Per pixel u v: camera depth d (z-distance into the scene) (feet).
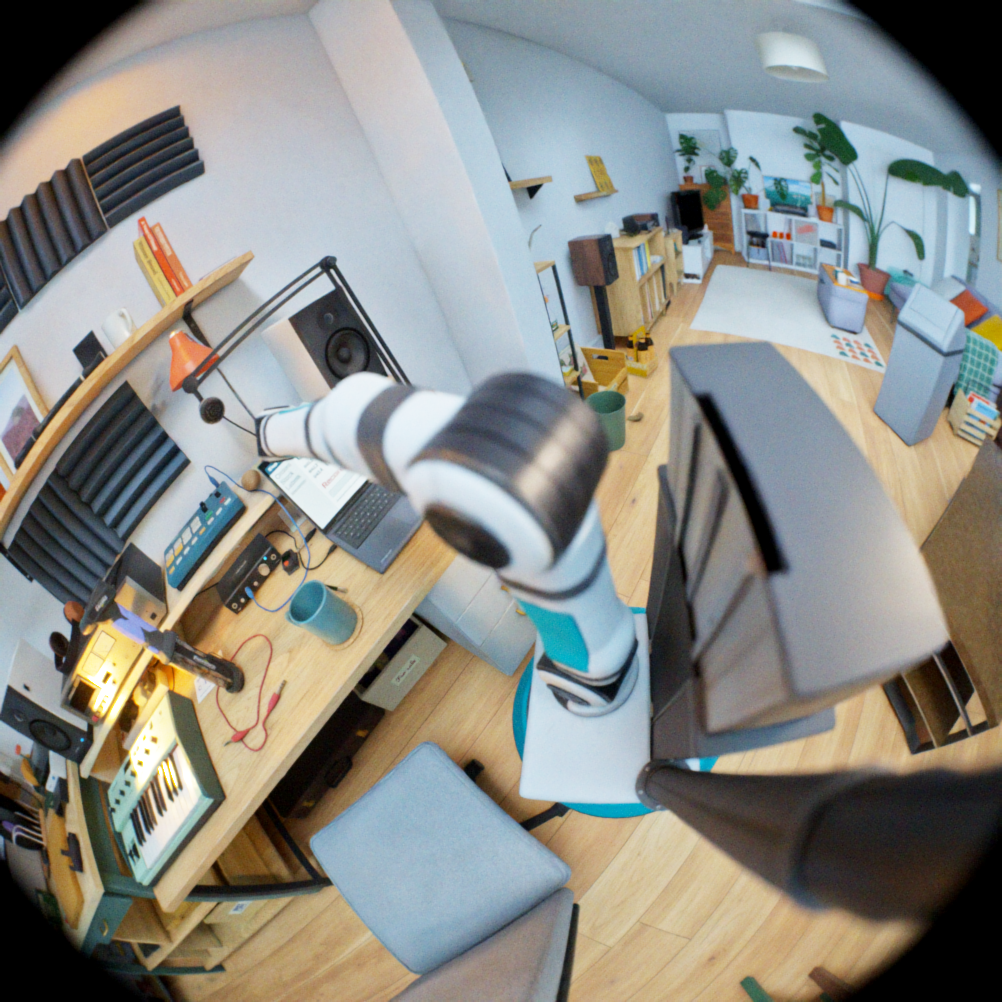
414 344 4.002
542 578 0.719
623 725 1.485
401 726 3.603
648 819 2.220
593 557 0.748
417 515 2.217
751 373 0.645
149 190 1.086
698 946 0.966
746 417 0.566
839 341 5.576
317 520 2.339
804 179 6.484
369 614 1.871
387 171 2.696
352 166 2.462
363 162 2.520
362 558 2.115
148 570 1.854
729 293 8.609
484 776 2.992
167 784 1.098
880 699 1.809
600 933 1.448
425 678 3.969
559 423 0.569
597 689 1.245
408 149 2.371
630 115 6.233
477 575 2.405
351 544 2.232
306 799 2.870
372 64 1.483
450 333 4.365
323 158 2.192
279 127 1.661
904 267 5.093
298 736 1.440
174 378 1.583
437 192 2.720
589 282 5.855
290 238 2.405
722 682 0.542
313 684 1.646
